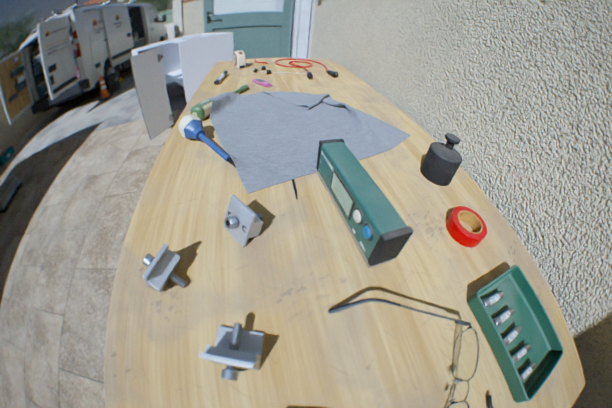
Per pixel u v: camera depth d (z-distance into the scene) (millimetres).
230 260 224
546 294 199
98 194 1226
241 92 569
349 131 437
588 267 158
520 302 193
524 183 288
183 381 133
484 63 314
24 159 1489
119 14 2626
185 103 2074
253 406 129
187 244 231
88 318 662
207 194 287
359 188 234
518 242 267
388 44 611
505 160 324
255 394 137
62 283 725
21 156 1542
